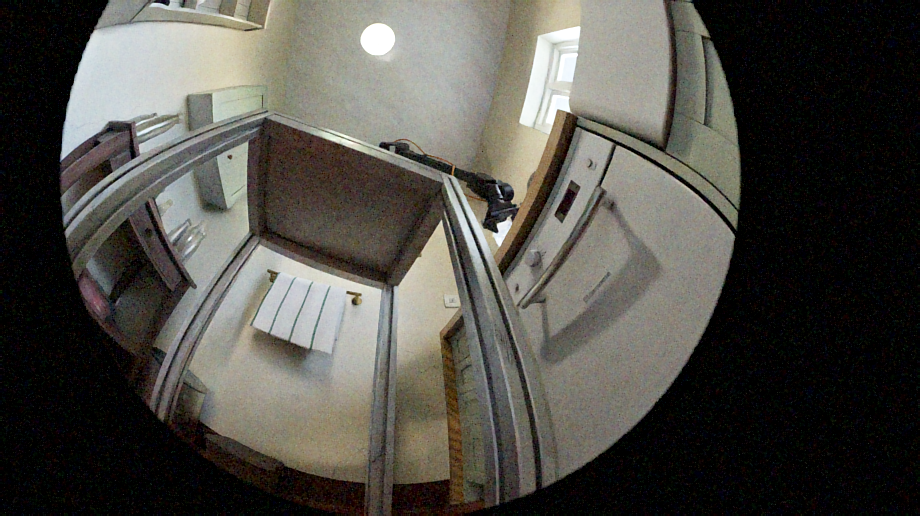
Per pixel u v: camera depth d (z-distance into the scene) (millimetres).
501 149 1801
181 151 160
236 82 1243
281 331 572
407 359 653
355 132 2311
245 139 310
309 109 2192
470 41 1846
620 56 183
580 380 136
